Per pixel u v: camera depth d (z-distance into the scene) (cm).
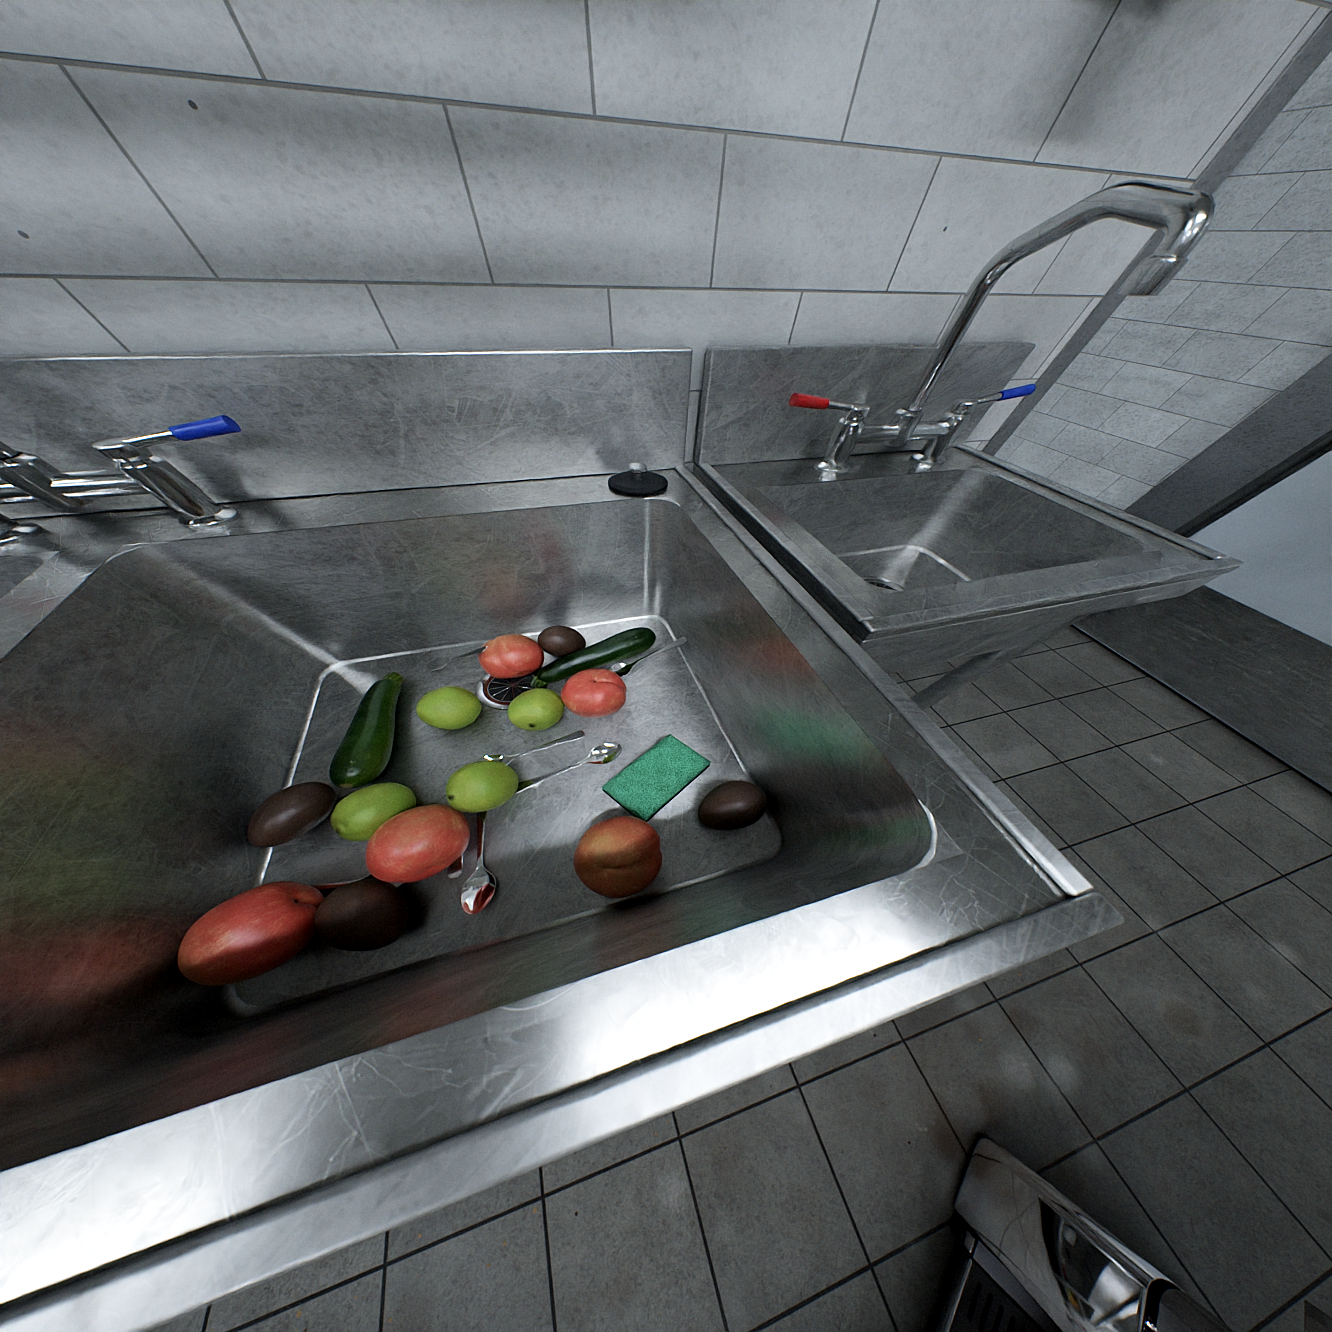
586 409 43.0
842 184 33.9
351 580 46.0
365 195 28.3
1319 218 86.5
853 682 27.6
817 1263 51.9
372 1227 11.7
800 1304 49.9
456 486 46.8
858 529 61.1
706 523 42.6
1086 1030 68.4
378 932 32.7
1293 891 84.7
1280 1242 54.2
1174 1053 66.8
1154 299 110.8
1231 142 37.9
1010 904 18.5
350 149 26.5
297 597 46.2
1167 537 43.1
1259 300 96.0
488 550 47.3
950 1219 54.3
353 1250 51.5
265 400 35.5
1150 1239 54.0
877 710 26.0
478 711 49.5
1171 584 39.5
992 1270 49.4
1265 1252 53.6
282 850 40.2
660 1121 59.9
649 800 42.4
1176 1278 52.0
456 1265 51.0
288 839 38.3
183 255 28.6
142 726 33.4
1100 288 47.2
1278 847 91.0
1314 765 100.9
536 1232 52.9
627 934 23.2
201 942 29.1
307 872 38.9
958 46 29.0
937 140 33.0
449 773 46.5
